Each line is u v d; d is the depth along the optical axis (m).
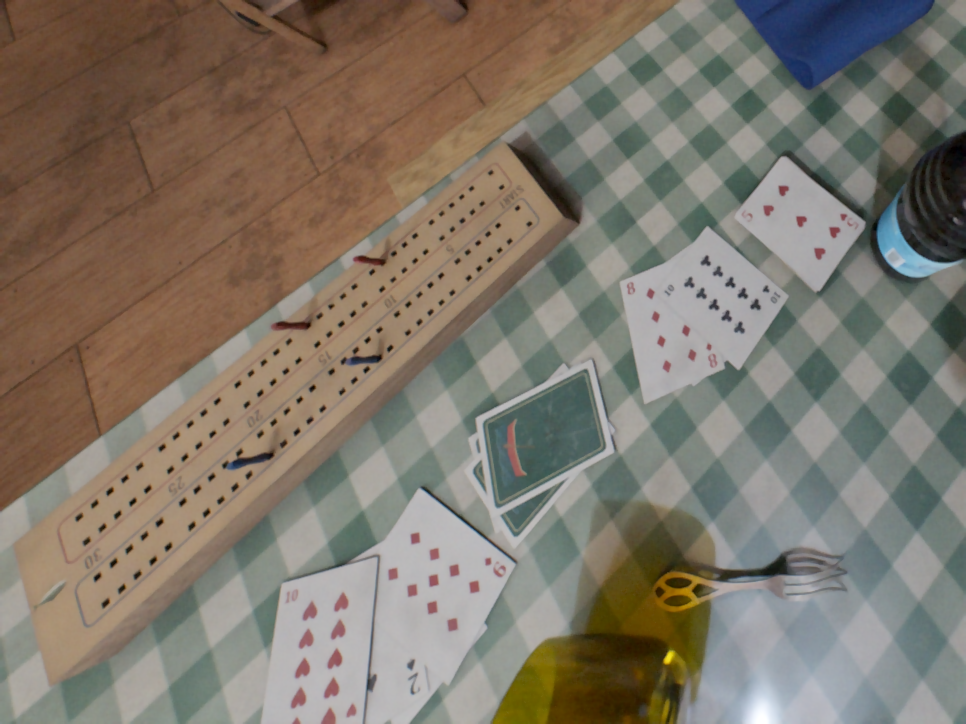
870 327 0.267
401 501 0.238
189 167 1.131
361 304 0.255
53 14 1.306
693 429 0.249
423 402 0.255
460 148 0.643
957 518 0.233
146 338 0.988
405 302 0.255
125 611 0.207
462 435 0.249
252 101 1.197
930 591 0.223
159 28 1.284
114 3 1.317
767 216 0.278
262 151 1.145
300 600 0.223
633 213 0.293
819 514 0.235
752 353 0.262
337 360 0.244
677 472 0.242
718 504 0.236
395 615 0.220
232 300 1.015
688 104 0.321
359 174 1.120
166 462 0.228
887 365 0.259
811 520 0.234
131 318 1.003
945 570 0.226
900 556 0.228
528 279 0.279
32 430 0.926
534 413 0.251
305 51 1.251
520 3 1.303
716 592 0.219
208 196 1.103
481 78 1.215
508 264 0.262
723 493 0.238
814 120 0.315
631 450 0.246
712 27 0.344
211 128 1.169
